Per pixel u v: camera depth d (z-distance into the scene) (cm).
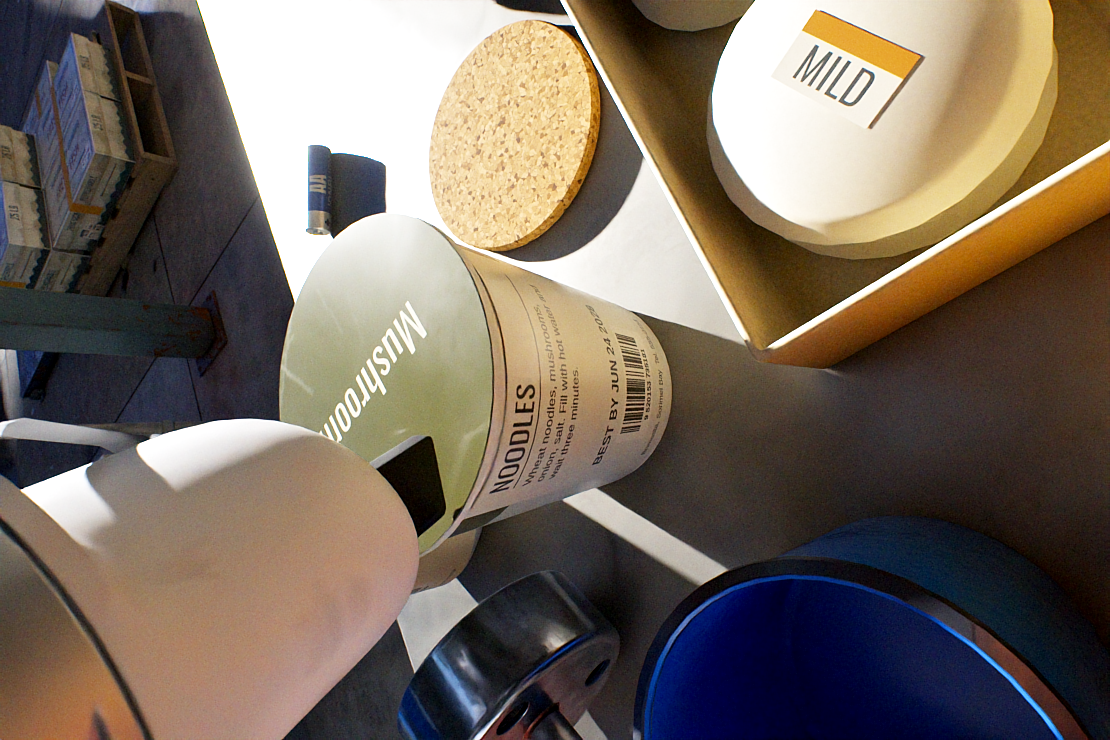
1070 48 16.9
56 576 7.6
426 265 16.8
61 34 391.6
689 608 14.1
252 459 11.3
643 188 25.2
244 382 227.9
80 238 283.6
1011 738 16.9
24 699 6.8
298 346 20.4
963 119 14.7
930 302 17.8
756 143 17.6
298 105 41.8
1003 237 14.9
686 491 23.5
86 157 258.7
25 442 396.0
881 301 15.8
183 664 8.2
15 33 464.5
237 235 236.7
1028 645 11.7
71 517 9.2
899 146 15.4
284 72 43.1
